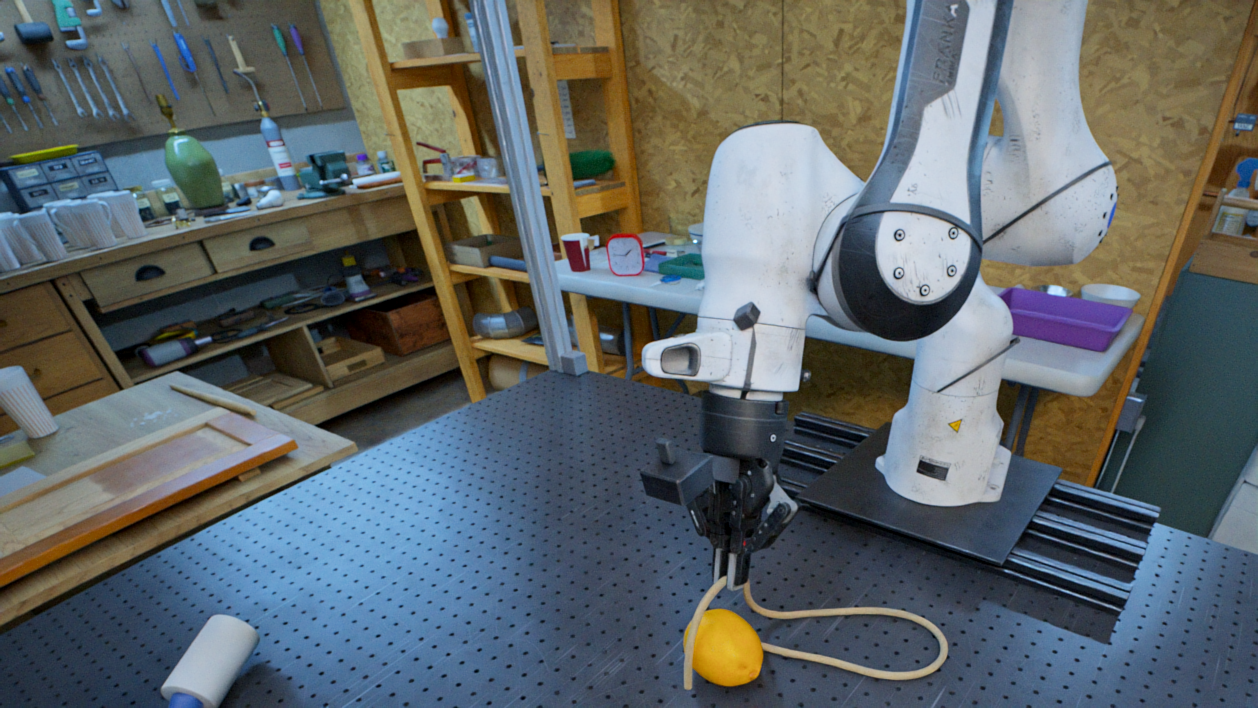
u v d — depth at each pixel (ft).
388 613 2.481
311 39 8.121
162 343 7.198
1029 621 2.410
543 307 3.984
